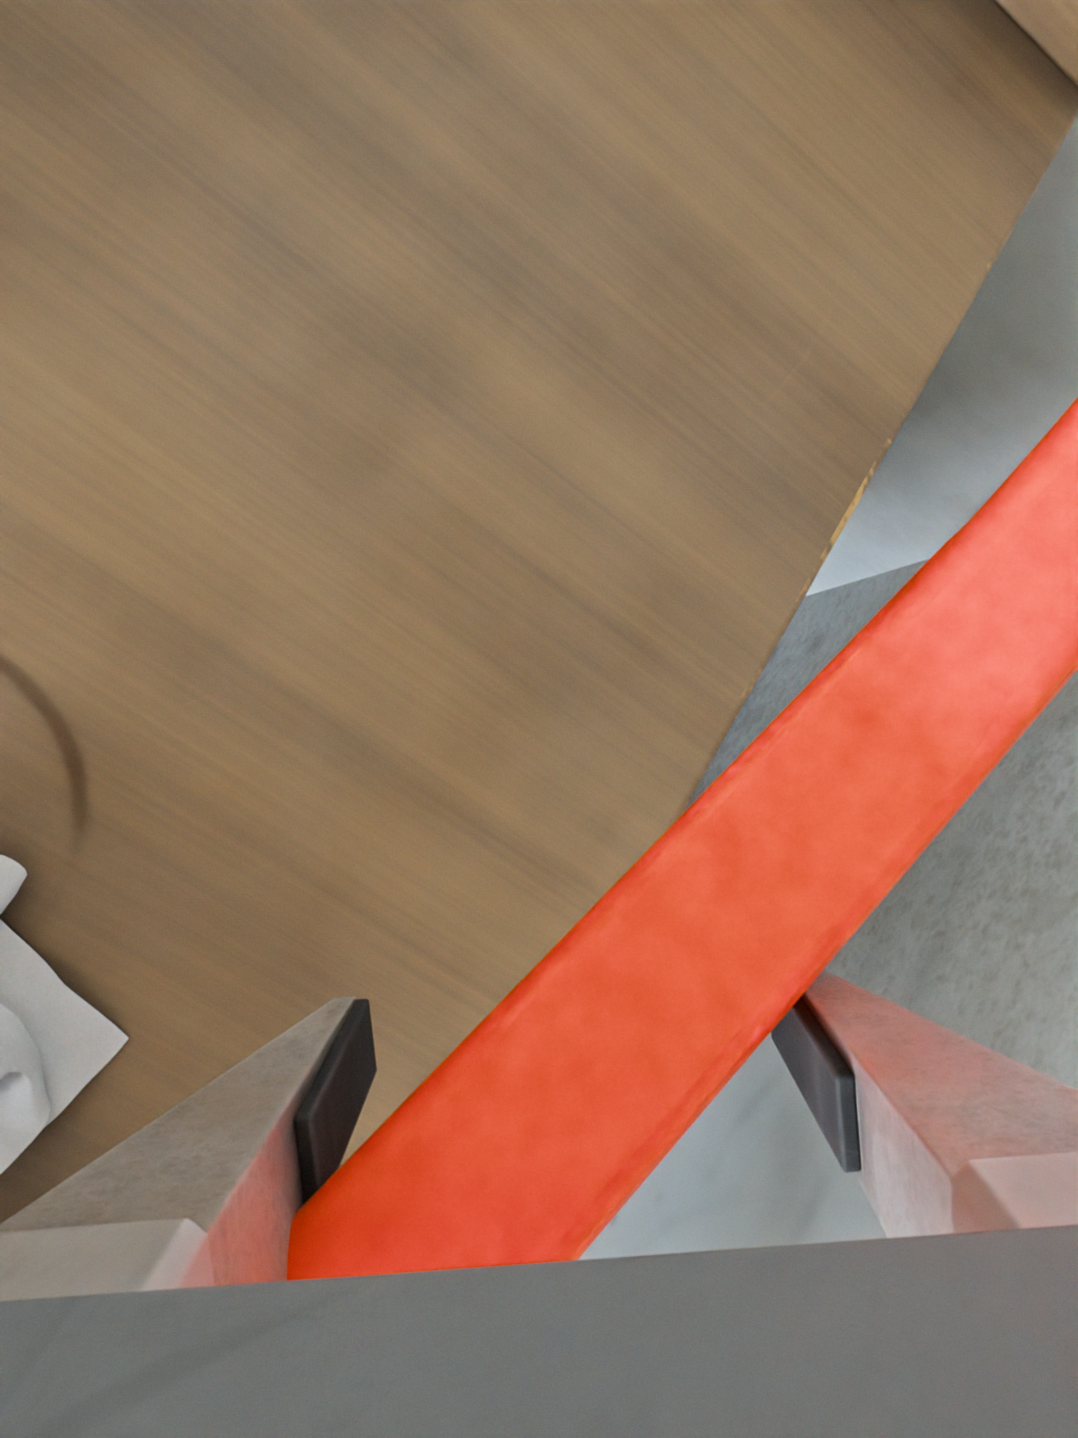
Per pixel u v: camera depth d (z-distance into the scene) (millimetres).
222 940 210
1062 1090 85
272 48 228
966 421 509
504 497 238
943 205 288
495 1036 102
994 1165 69
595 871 238
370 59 235
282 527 220
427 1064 222
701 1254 53
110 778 205
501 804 232
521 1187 95
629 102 257
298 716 218
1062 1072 334
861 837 110
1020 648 115
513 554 237
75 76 213
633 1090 99
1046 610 114
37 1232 73
